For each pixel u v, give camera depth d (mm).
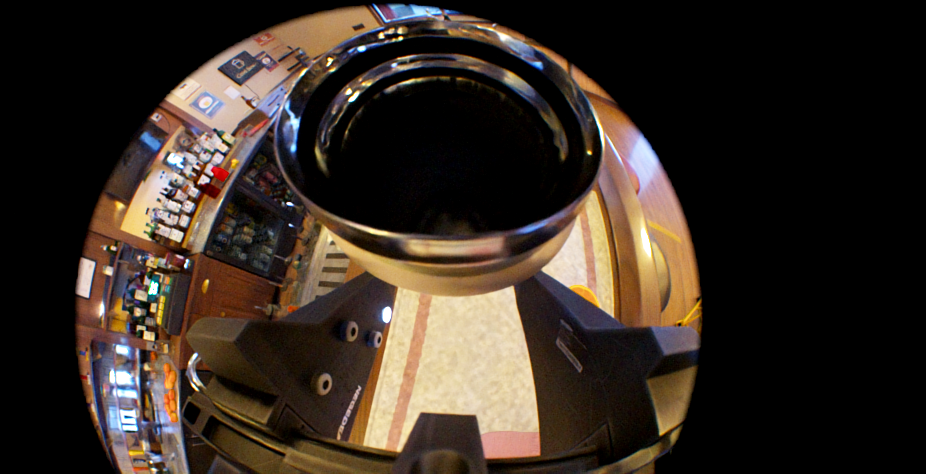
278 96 1190
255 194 1472
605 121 866
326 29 929
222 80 837
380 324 91
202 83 651
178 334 1058
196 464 1088
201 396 57
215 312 1354
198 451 1139
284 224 1855
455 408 289
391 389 328
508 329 279
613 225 218
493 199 106
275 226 1988
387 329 351
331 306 65
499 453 249
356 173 64
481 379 282
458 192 131
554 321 54
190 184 1129
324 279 442
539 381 65
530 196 60
